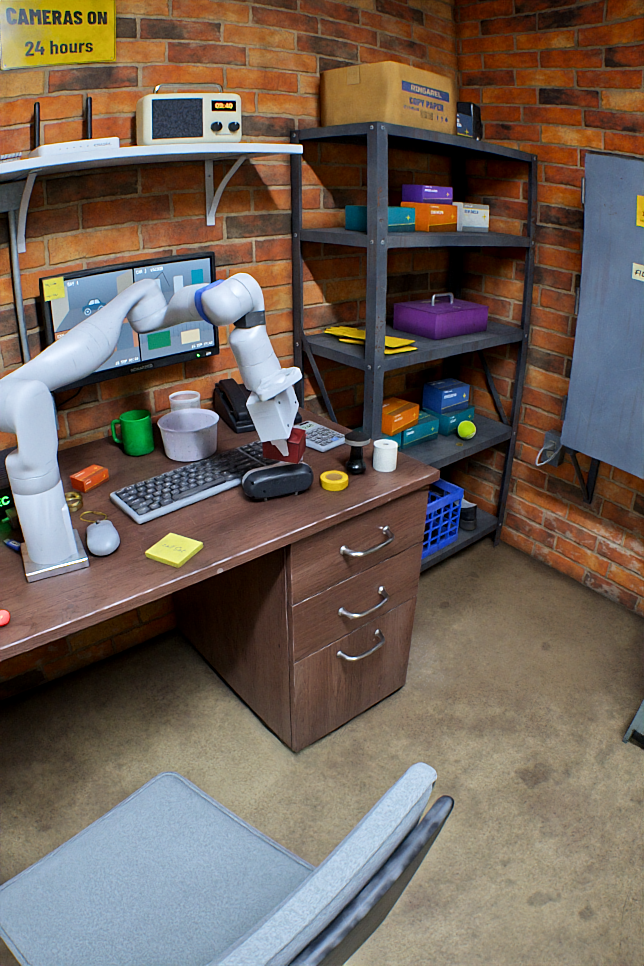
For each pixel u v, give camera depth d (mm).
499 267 2045
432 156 1903
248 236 1618
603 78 1379
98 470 1334
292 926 362
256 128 1481
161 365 1524
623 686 1673
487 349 2221
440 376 2373
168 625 1983
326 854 1256
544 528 2253
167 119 1198
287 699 1437
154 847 833
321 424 1633
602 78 1382
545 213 1802
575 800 1321
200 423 1521
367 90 1358
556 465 2071
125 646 1901
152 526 1176
